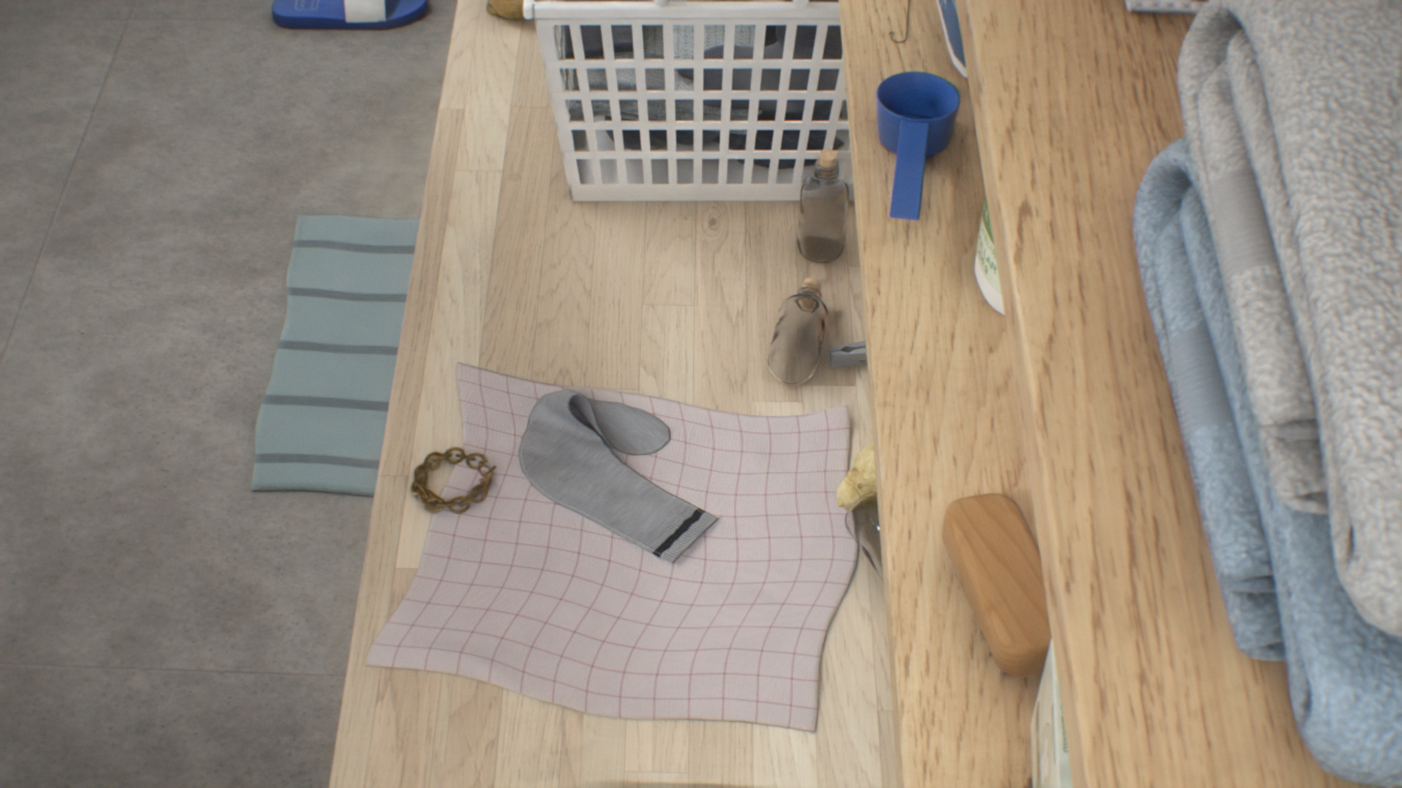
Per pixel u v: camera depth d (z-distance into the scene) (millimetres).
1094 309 596
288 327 2867
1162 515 538
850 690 1380
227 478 2669
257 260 2985
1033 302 598
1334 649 457
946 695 892
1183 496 543
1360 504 419
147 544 2582
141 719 2383
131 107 3254
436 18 3446
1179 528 534
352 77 3319
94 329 2872
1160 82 680
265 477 2658
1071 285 604
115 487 2652
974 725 881
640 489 1503
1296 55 507
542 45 1612
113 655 2451
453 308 1650
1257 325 483
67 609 2501
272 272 2967
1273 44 514
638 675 1385
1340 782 476
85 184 3109
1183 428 553
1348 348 439
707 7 1579
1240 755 481
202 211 3065
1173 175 605
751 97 1662
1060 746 797
